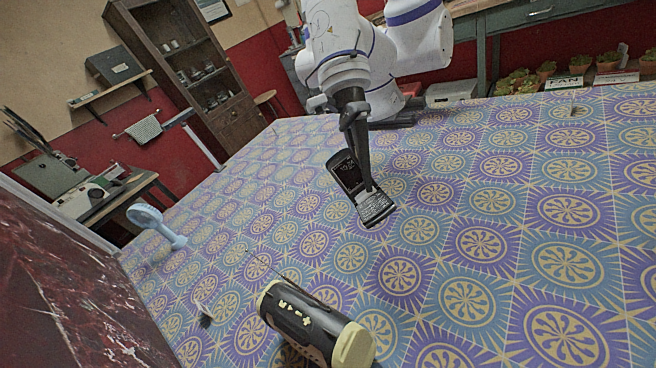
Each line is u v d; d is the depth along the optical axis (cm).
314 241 65.2
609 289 35.3
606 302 34.4
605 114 59.3
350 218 66.4
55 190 131.6
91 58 159.8
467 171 62.7
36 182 126.1
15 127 150.7
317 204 76.6
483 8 123.1
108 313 50.8
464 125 77.7
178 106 216.2
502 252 44.8
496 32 131.2
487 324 37.8
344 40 41.2
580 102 65.5
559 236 43.1
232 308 59.1
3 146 150.8
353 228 63.3
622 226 40.5
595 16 146.7
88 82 175.7
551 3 112.7
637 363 29.4
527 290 39.0
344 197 74.0
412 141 82.2
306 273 58.3
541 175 53.6
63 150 170.2
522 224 47.2
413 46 70.4
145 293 76.6
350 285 51.6
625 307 33.3
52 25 160.1
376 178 74.9
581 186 48.3
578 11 110.8
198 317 61.1
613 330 32.2
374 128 98.3
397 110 91.9
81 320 41.3
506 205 51.4
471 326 38.4
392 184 70.1
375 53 49.9
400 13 65.6
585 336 32.8
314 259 60.6
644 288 34.0
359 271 53.2
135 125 193.4
